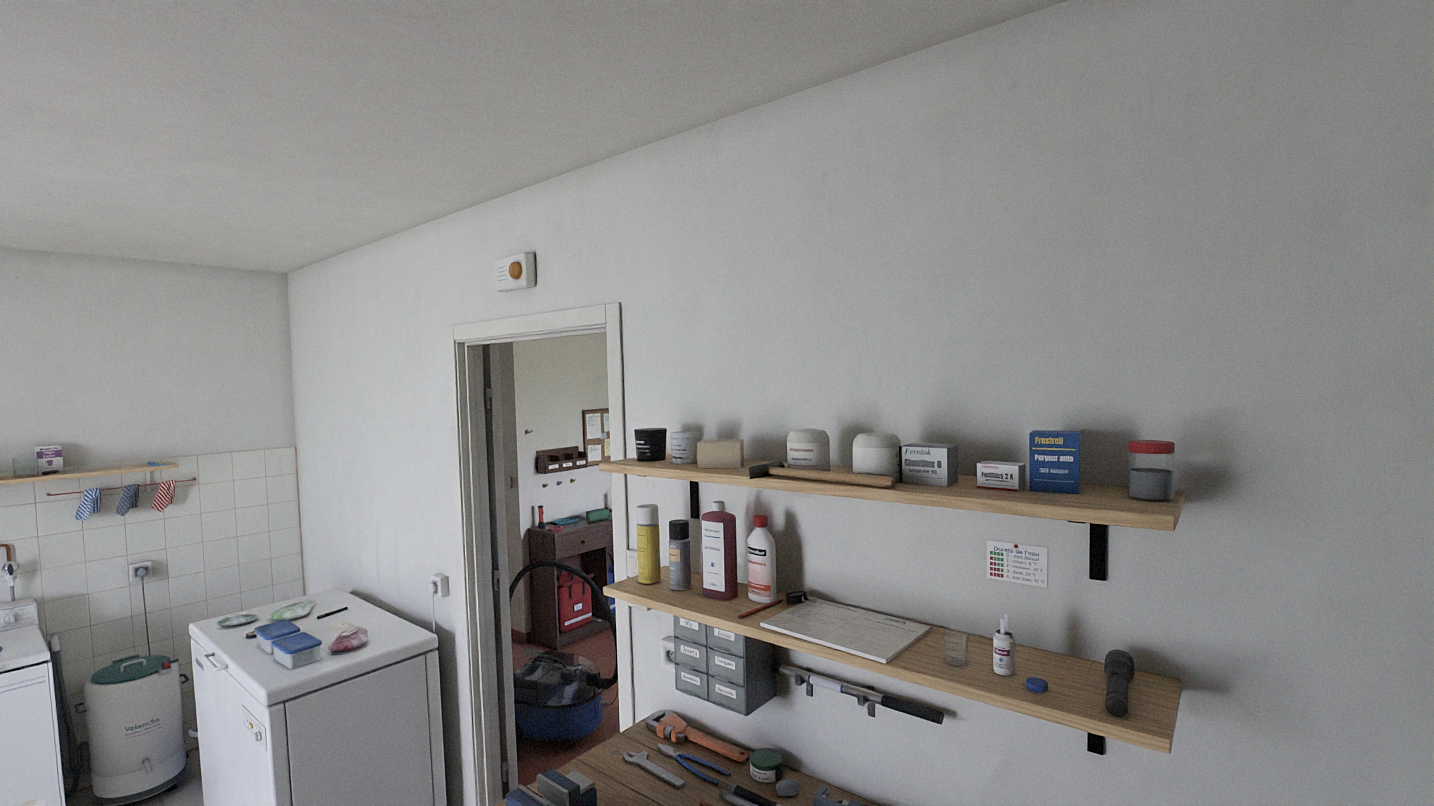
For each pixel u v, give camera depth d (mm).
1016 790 1254
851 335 1432
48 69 1256
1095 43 1108
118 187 2004
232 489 3417
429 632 2571
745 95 1495
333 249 3026
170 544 3213
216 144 1686
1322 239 937
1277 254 971
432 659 2528
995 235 1230
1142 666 1111
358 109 1506
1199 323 1037
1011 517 1237
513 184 2120
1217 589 1039
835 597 1491
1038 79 1168
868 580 1436
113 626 3043
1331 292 934
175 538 3229
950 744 1334
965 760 1316
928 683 1120
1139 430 1098
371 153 1795
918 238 1325
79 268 2947
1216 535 1036
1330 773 958
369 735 2342
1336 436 939
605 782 1550
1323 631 957
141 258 3077
